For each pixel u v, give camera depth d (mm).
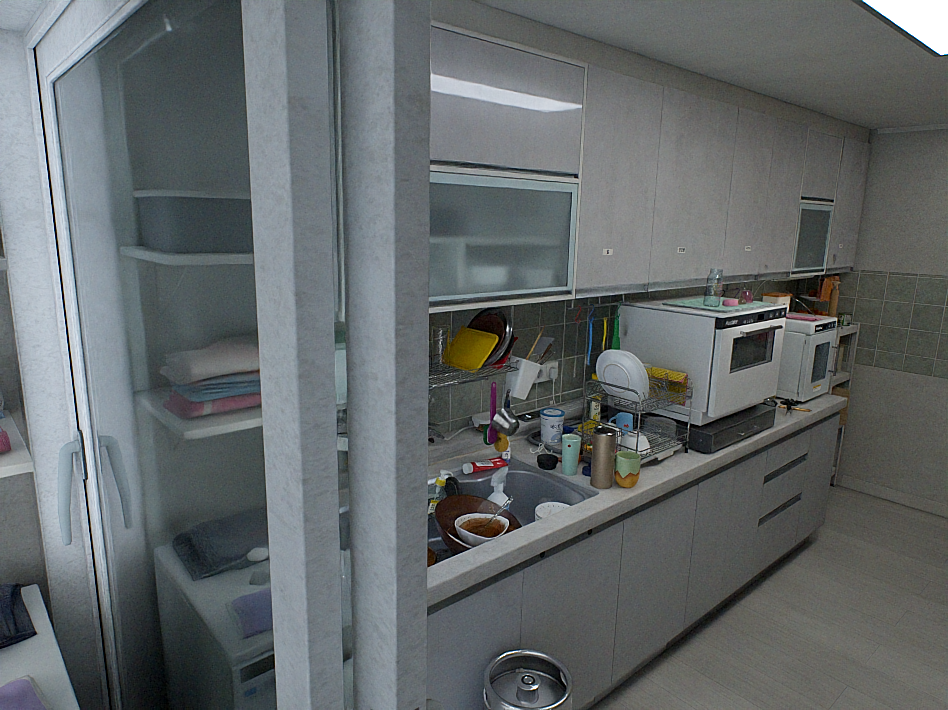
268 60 525
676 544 2378
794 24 1942
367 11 517
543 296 2204
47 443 1484
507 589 1757
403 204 530
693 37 2102
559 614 1946
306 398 570
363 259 568
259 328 616
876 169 3953
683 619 2529
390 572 600
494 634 1753
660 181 2510
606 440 2074
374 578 625
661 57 2365
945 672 2529
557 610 1935
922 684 2459
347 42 544
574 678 2067
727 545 2687
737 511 2695
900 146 3843
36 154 1376
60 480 1459
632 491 2103
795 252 3466
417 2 506
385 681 634
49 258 1416
